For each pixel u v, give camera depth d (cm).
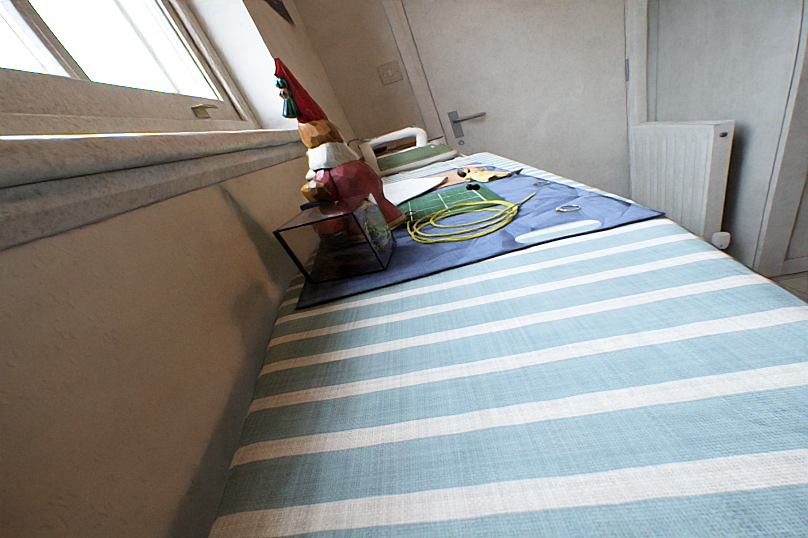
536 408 14.9
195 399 27.1
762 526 9.6
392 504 12.7
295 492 14.2
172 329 27.4
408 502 12.6
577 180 168.6
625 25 133.6
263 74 80.5
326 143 38.3
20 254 19.5
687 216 134.5
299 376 21.6
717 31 111.6
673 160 131.4
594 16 132.0
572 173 166.6
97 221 24.5
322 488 14.0
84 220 22.9
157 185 29.2
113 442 20.6
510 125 154.4
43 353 18.9
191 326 29.3
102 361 21.6
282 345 25.7
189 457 24.8
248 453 16.9
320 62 139.8
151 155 26.3
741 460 11.1
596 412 14.0
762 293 17.8
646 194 154.6
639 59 138.5
